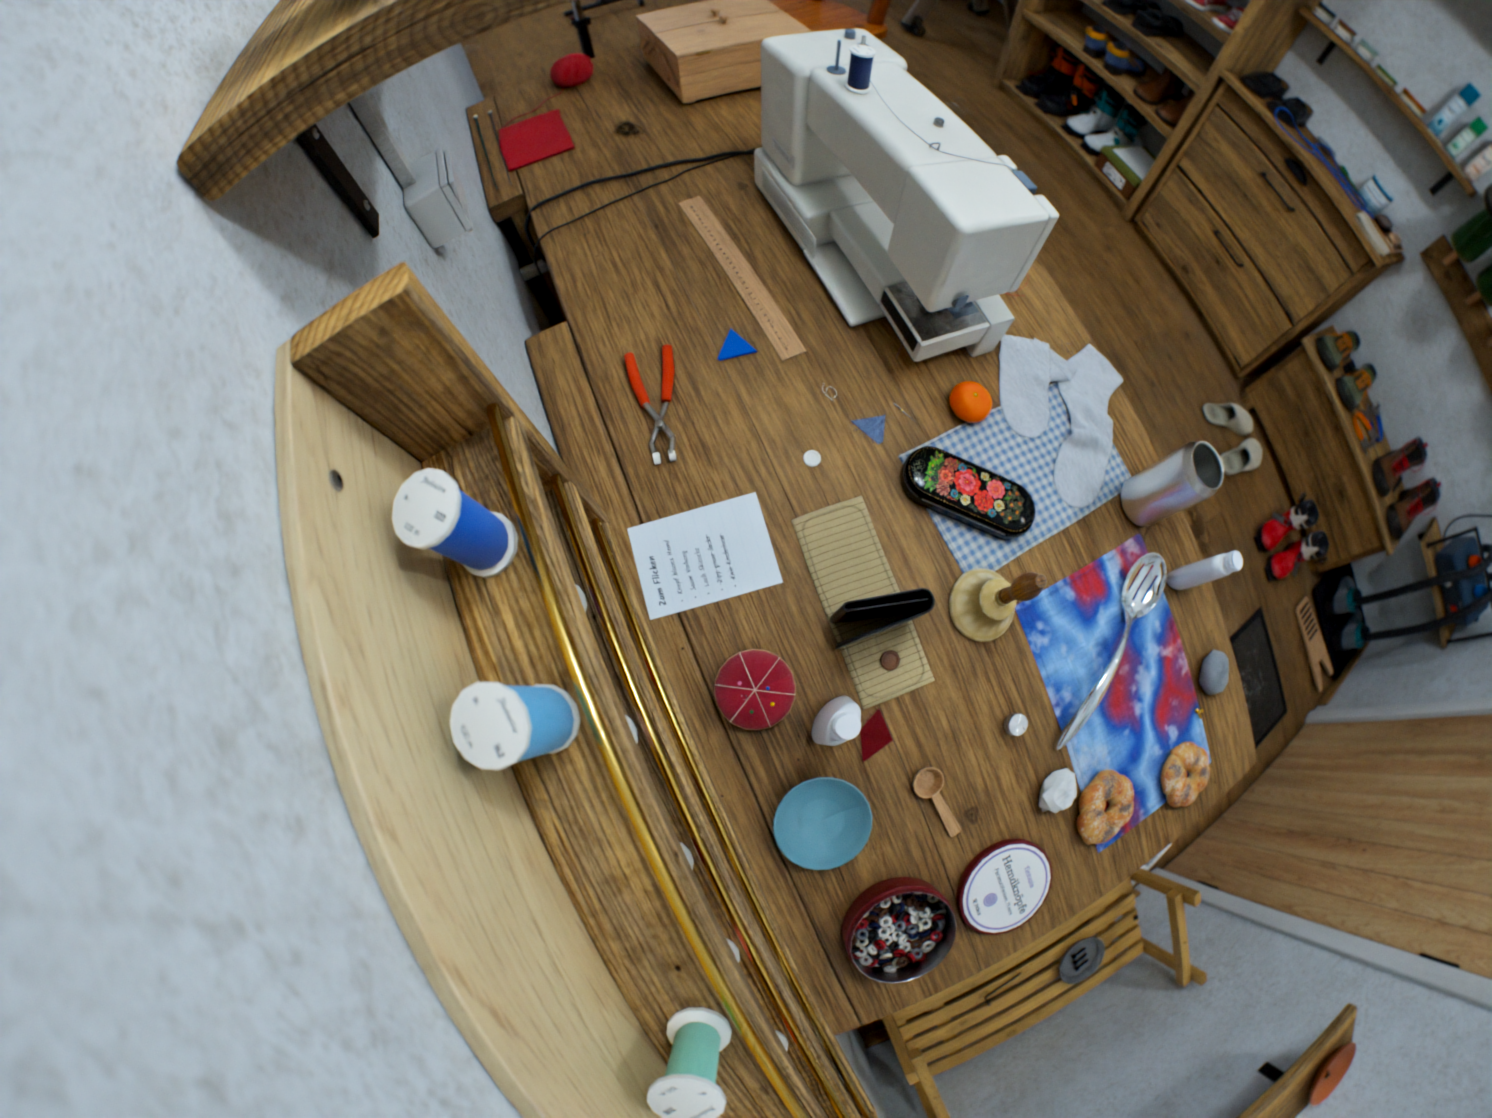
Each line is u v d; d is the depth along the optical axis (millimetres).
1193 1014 602
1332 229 725
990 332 648
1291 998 427
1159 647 627
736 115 819
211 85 91
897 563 663
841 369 711
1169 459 546
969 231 424
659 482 691
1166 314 1547
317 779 117
